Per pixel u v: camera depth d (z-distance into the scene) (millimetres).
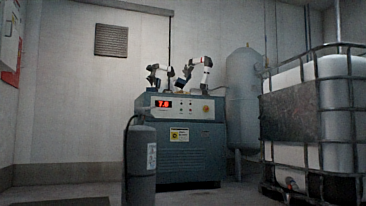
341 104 1654
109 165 3028
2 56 1858
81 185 2775
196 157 2610
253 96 3144
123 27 3216
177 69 3458
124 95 3180
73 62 3017
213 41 3696
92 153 2981
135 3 3284
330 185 1639
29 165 2750
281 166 2090
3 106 2336
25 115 2790
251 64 3188
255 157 3727
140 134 1453
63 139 2892
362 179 1611
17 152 2728
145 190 1432
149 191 1450
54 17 2998
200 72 3571
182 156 2564
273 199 2198
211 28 3708
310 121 1772
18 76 2679
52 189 2563
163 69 3083
